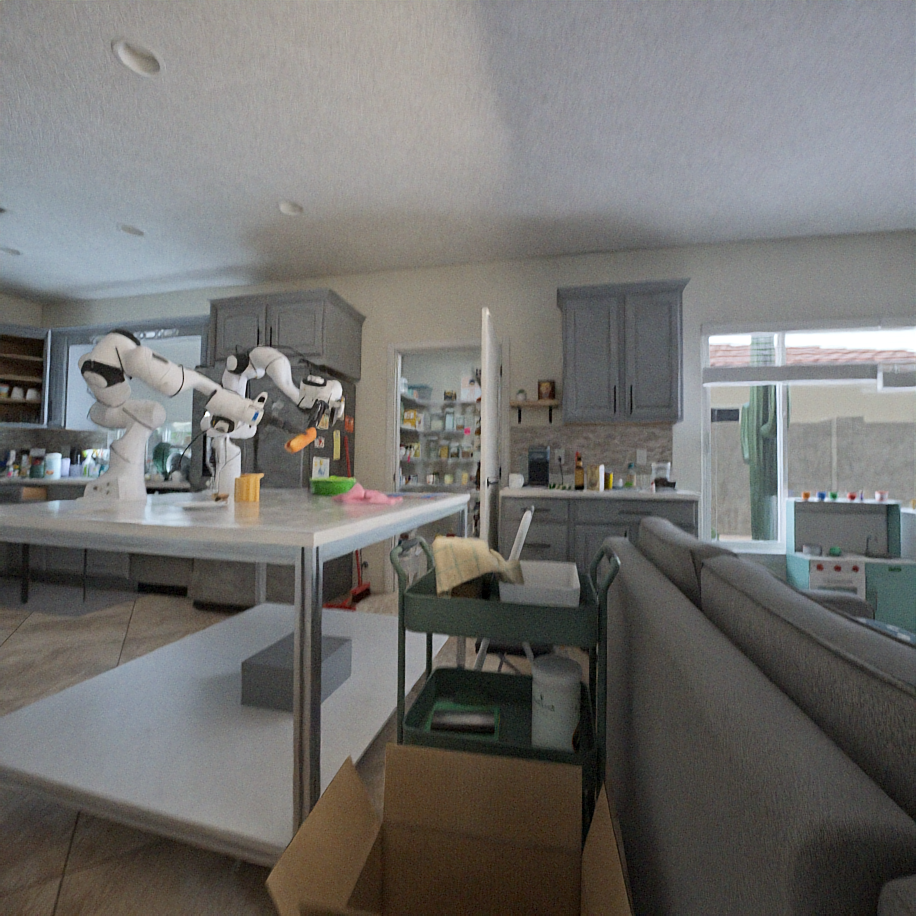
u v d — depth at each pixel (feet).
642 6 5.158
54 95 6.436
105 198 9.066
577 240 10.742
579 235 10.506
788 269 10.361
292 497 6.394
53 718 4.558
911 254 9.821
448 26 5.459
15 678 6.906
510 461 11.599
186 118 6.950
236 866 3.731
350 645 5.688
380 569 12.281
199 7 5.195
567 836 2.786
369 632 7.227
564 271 11.474
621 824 3.678
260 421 5.410
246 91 6.446
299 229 10.348
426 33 5.554
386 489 12.257
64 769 3.788
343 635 7.081
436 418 18.873
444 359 20.139
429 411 20.211
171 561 11.303
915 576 8.712
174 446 11.985
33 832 3.983
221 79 6.230
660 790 2.377
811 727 1.434
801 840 1.058
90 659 7.689
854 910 1.010
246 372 6.891
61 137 7.304
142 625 9.407
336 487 6.866
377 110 6.817
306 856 2.343
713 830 1.578
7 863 3.643
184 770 3.841
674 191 8.740
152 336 12.981
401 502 5.726
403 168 8.184
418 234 10.554
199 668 5.821
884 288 9.921
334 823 2.625
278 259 11.876
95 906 3.317
